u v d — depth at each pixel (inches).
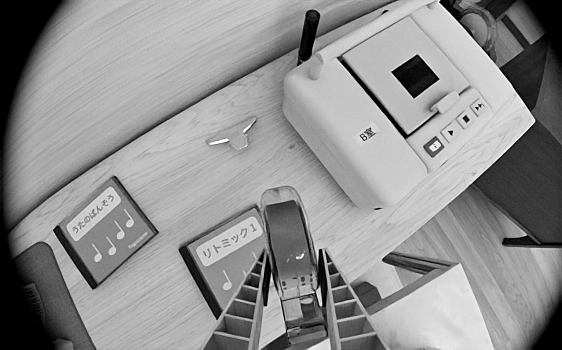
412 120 13.22
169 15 10.67
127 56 11.16
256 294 5.04
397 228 17.17
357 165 12.72
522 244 43.19
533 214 35.24
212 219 16.20
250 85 18.10
